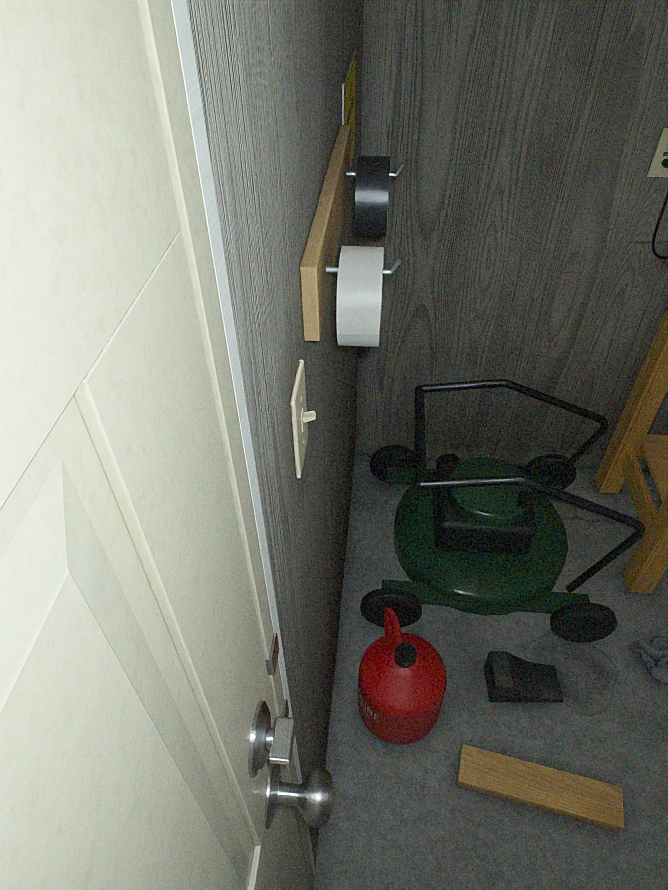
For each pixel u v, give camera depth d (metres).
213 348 0.318
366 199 0.876
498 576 1.723
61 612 0.182
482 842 1.388
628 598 1.846
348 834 1.402
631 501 2.126
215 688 0.371
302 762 0.921
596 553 1.967
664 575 1.904
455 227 1.652
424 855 1.371
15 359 0.151
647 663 1.663
